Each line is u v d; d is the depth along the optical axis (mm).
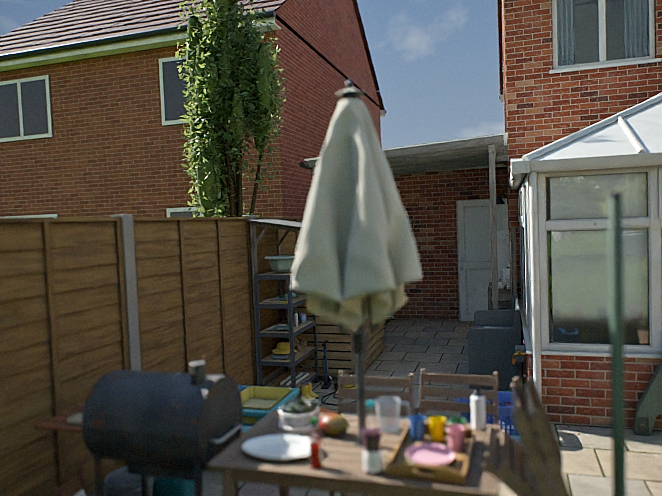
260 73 6599
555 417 4593
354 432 2670
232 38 6641
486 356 5542
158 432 2509
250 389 4317
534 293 4513
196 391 2549
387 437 2592
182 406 2509
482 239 9103
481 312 6600
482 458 2333
